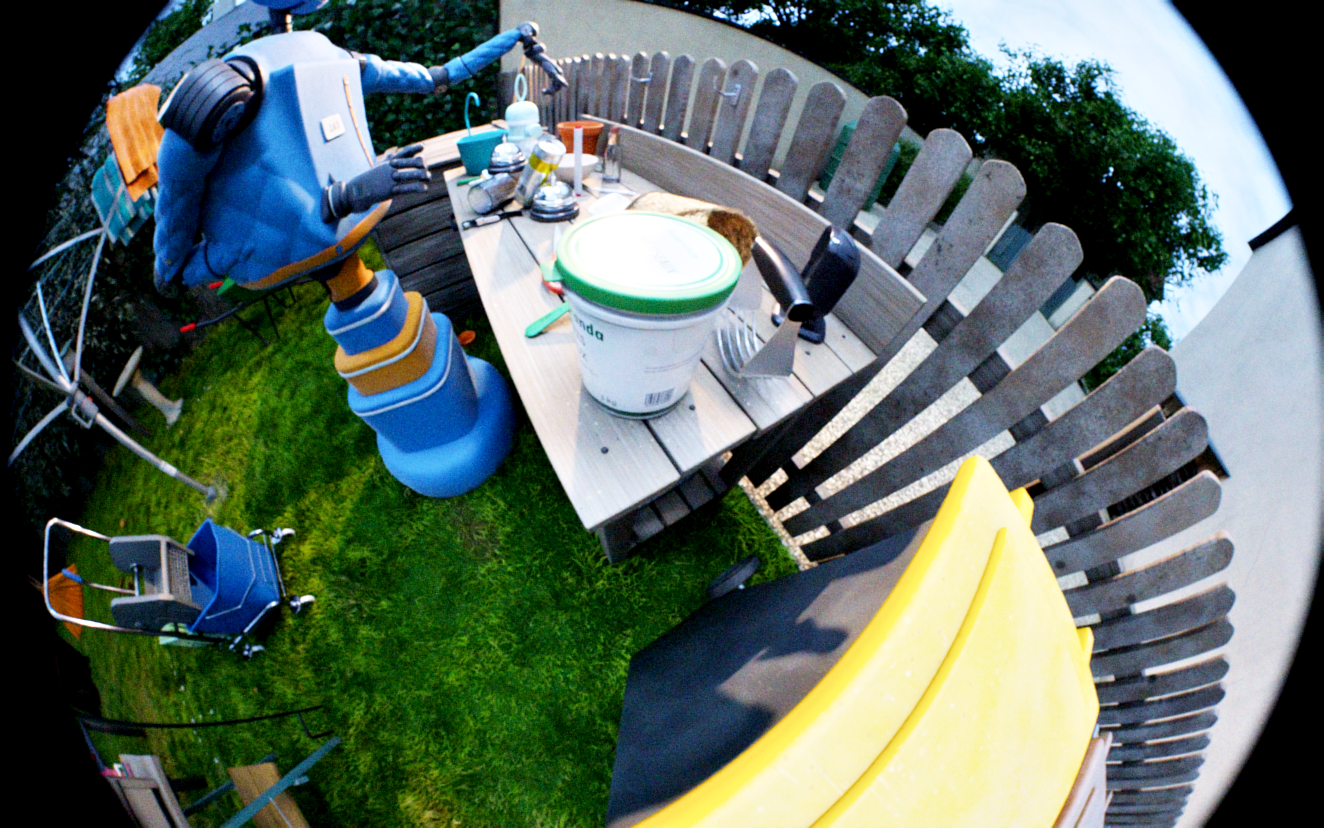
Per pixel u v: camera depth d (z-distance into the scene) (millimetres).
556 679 762
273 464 809
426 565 846
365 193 275
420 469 836
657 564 995
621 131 628
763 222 479
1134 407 143
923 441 503
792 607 369
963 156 225
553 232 464
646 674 507
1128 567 1056
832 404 673
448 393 763
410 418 727
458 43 964
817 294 345
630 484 272
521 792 539
